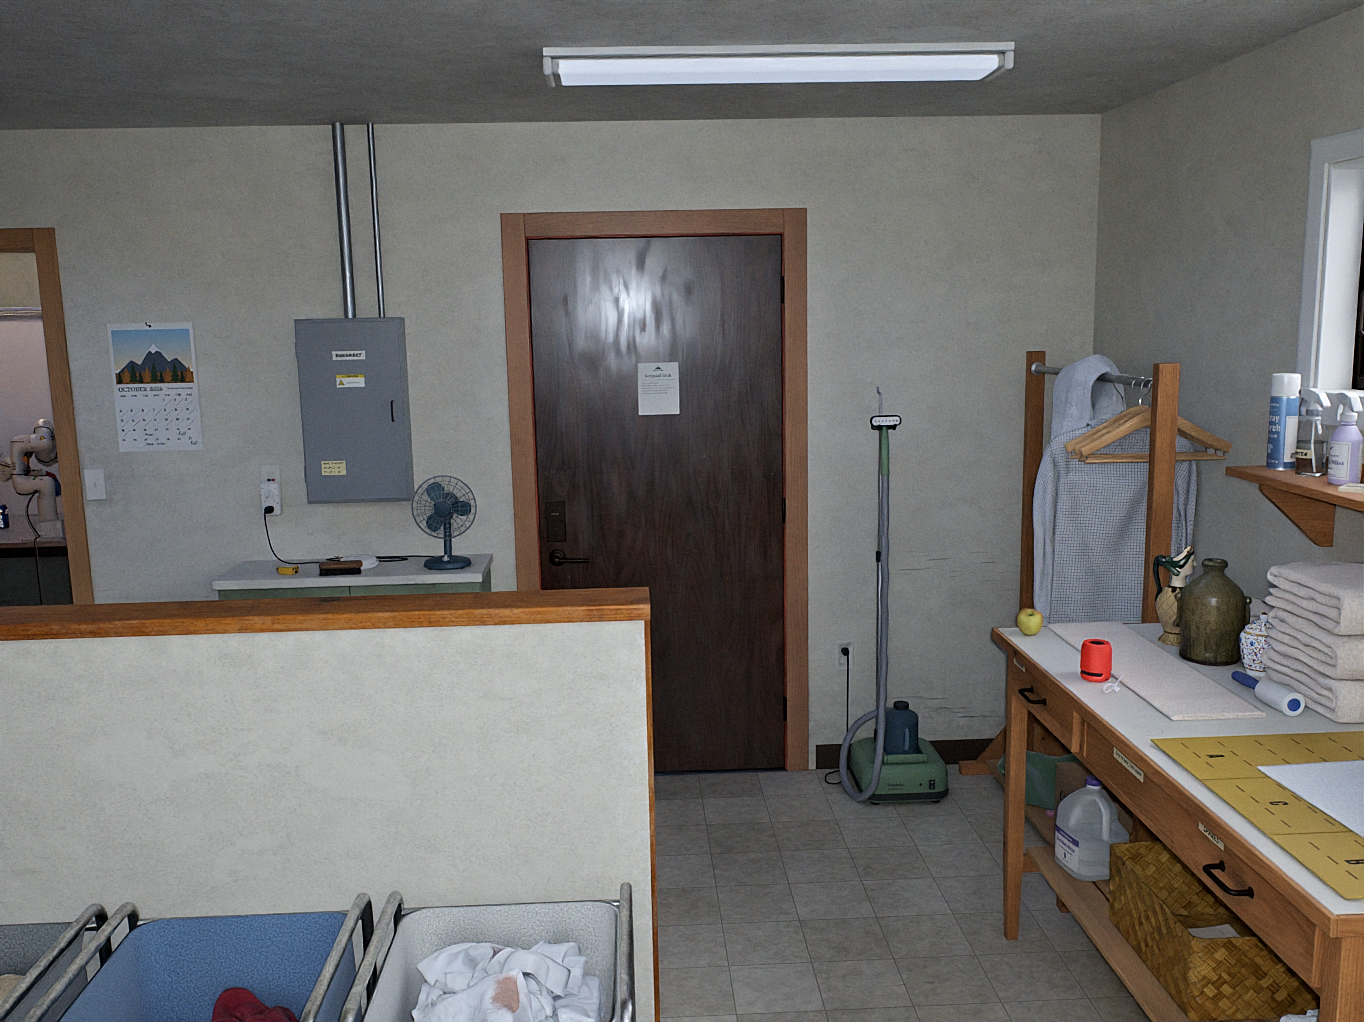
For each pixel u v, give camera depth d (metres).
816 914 3.534
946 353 4.403
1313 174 2.958
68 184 4.165
